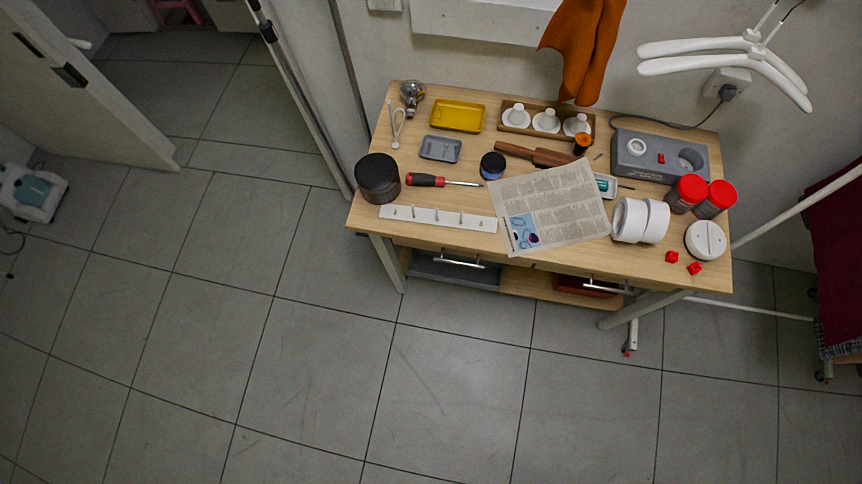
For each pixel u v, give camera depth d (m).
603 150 1.059
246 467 1.567
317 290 1.837
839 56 0.723
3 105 1.683
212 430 1.626
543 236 0.977
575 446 1.545
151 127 1.964
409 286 1.824
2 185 1.835
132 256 1.948
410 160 1.074
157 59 2.483
